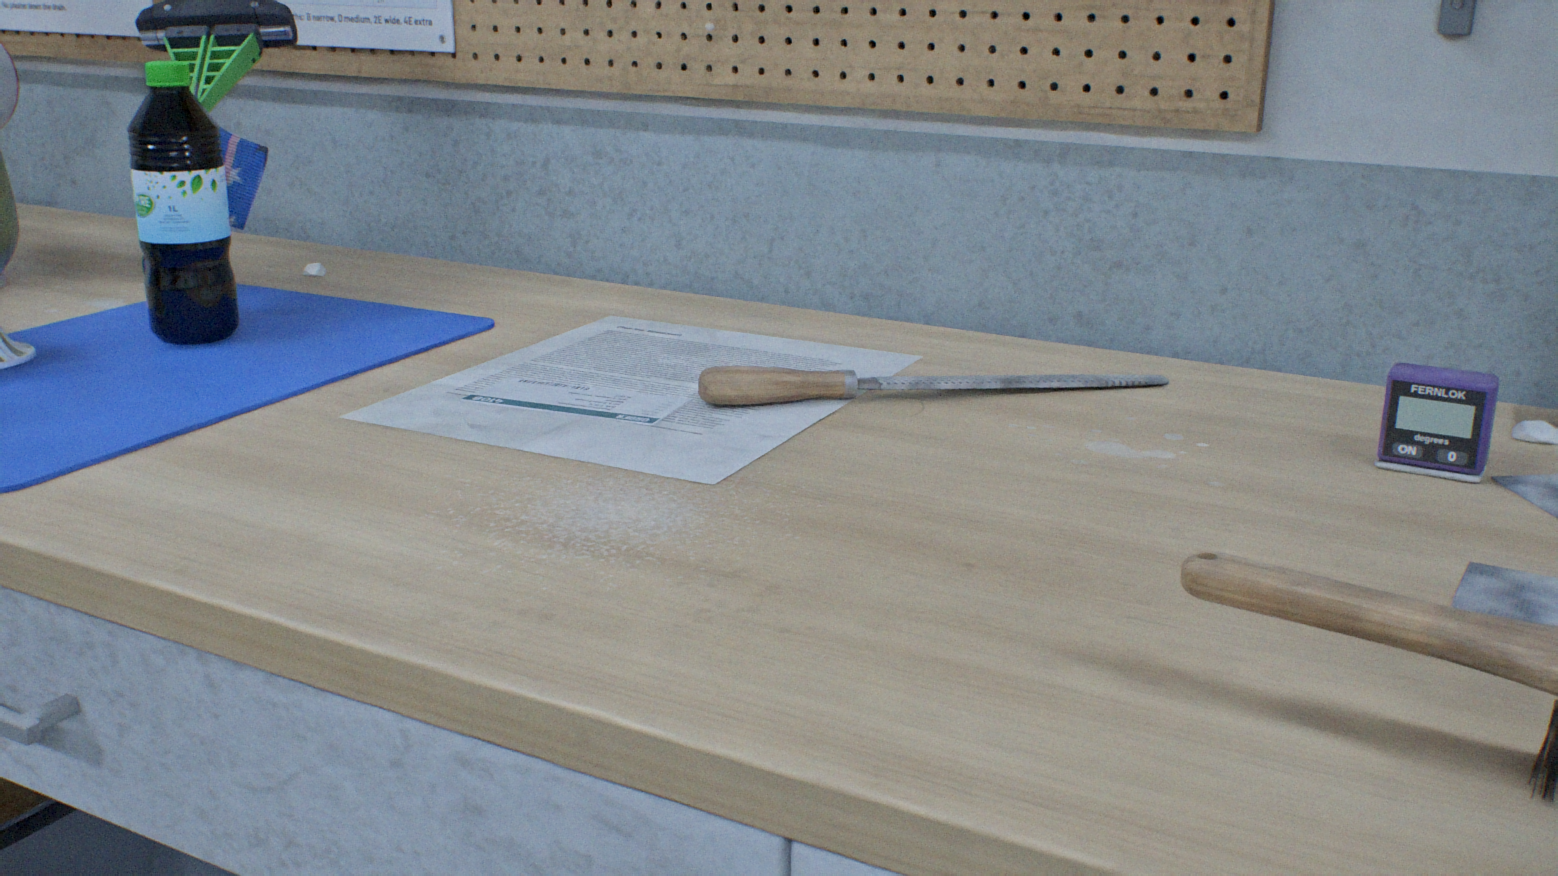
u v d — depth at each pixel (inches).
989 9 44.81
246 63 46.93
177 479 33.84
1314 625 22.75
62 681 32.13
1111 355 44.93
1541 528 31.67
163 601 28.38
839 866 23.08
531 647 25.89
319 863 29.40
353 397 40.08
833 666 25.30
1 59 54.95
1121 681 24.87
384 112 58.39
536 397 39.90
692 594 28.06
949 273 48.50
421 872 27.96
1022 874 20.55
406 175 58.66
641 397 39.99
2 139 70.19
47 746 33.07
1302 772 22.16
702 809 23.12
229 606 27.50
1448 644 21.68
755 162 50.93
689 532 31.04
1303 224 42.77
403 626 26.64
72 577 29.62
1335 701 24.27
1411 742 23.03
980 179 47.16
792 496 33.13
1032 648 26.02
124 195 67.02
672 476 34.22
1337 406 40.08
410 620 26.88
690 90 50.55
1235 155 43.20
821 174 49.83
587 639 26.20
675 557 29.76
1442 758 22.58
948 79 46.00
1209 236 44.15
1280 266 43.38
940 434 37.46
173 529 30.95
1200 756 22.57
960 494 33.35
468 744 26.44
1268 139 42.64
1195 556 23.91
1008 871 20.65
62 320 47.96
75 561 29.47
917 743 22.87
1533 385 40.92
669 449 36.06
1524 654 21.01
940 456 35.84
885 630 26.65
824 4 47.36
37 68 67.69
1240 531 31.36
